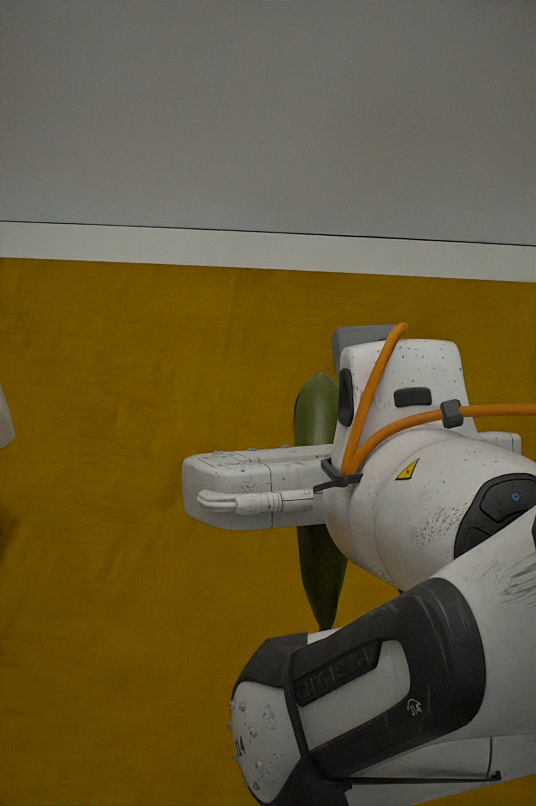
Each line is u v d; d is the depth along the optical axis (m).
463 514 0.804
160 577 1.480
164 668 1.409
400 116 1.718
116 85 1.713
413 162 1.755
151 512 1.534
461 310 1.738
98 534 1.514
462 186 1.771
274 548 1.505
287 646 0.847
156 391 1.647
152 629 1.438
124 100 1.724
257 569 1.488
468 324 1.722
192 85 1.708
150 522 1.526
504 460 0.827
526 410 0.882
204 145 1.756
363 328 1.002
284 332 1.710
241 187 1.790
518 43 1.650
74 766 1.337
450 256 1.801
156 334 1.706
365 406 0.919
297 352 1.689
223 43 1.672
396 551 0.851
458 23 1.640
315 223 1.816
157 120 1.739
